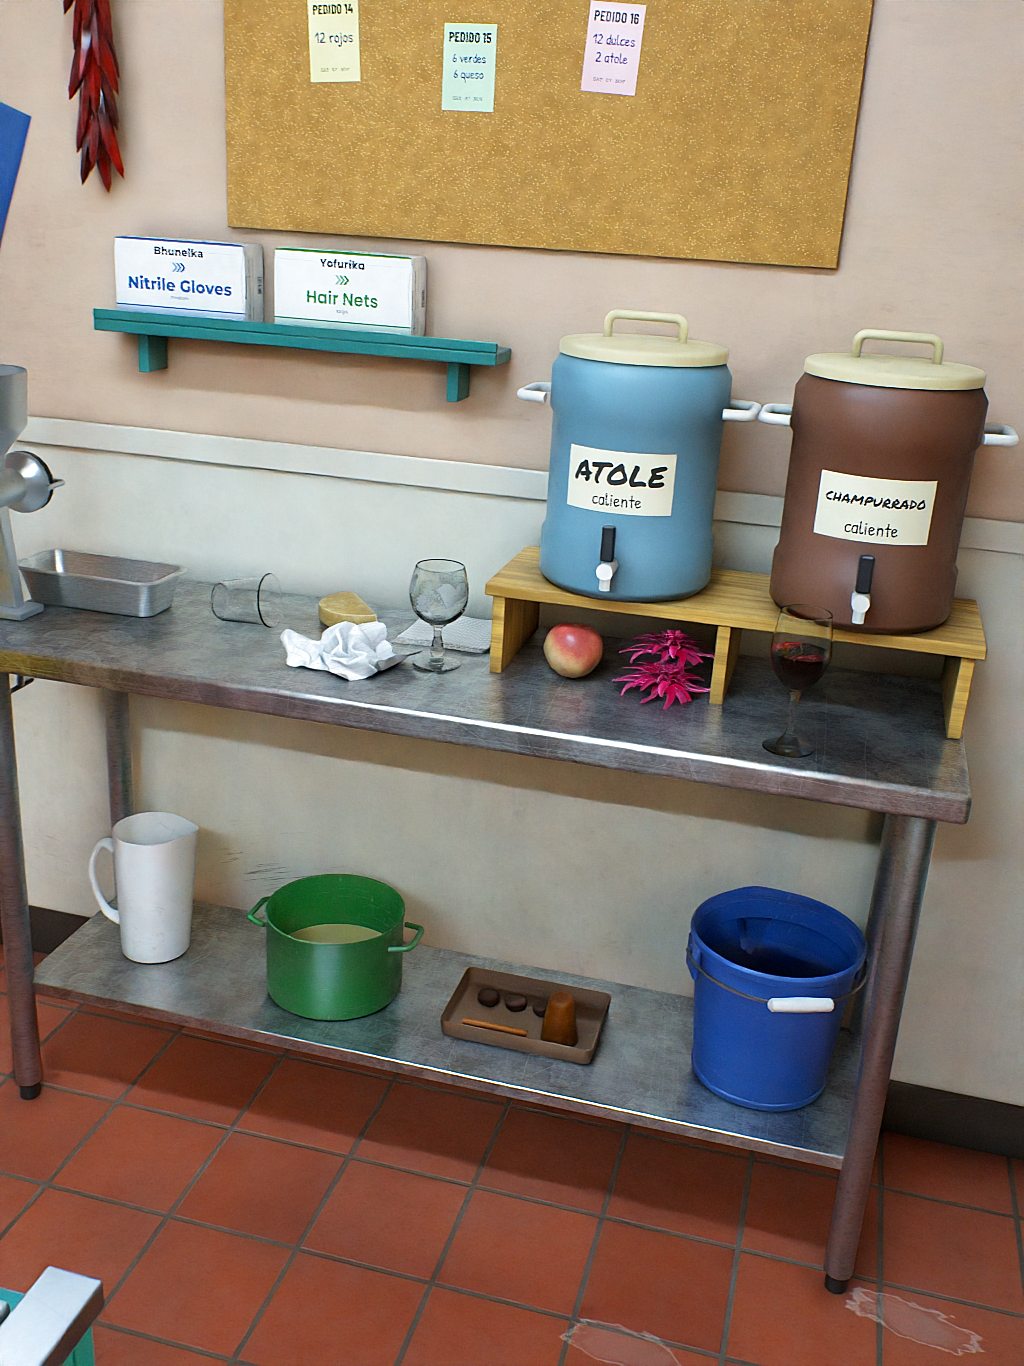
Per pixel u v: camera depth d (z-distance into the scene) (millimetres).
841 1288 1867
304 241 1979
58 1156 2043
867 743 1687
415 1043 2000
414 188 1899
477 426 2002
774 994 1807
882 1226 2001
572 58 1788
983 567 1876
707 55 1744
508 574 1858
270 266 2005
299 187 1942
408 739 2208
